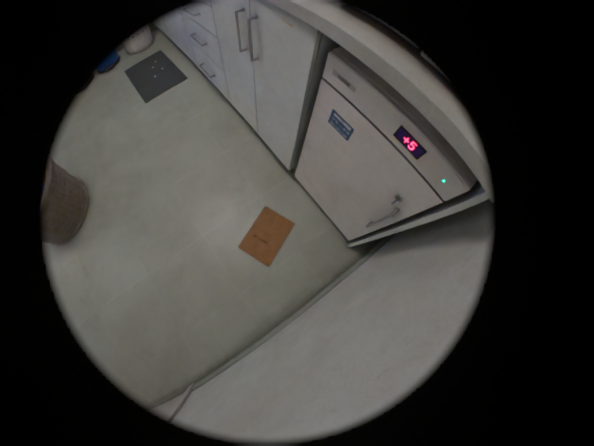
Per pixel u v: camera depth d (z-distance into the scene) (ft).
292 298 3.509
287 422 1.104
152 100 4.722
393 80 1.175
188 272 3.624
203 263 3.668
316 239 3.788
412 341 1.079
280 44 1.881
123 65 5.195
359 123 1.829
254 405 1.537
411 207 1.873
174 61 5.124
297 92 2.180
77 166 4.241
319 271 3.633
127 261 3.666
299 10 1.356
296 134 2.778
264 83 2.630
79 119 4.654
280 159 3.814
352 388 1.068
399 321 1.354
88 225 3.853
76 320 3.321
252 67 2.611
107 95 4.845
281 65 2.096
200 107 4.627
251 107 3.485
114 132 4.476
